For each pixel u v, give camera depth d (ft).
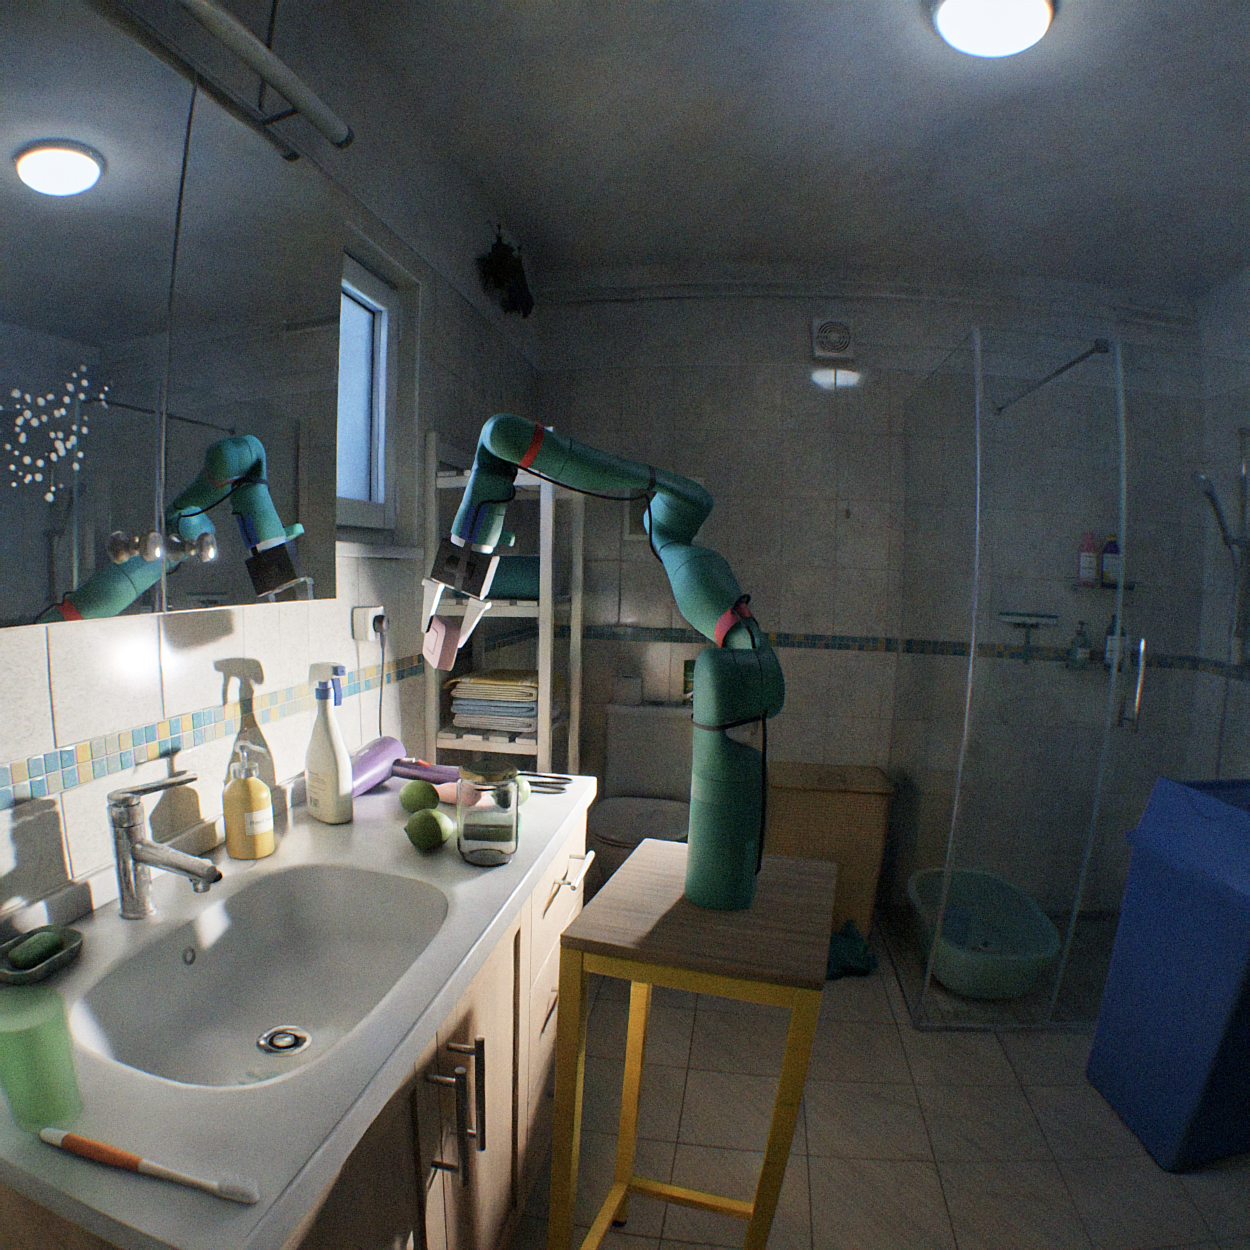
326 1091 1.862
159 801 3.310
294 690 4.431
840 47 4.137
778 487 8.799
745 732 9.084
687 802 9.073
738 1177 4.660
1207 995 3.794
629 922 2.962
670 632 9.422
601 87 5.024
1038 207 5.839
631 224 7.651
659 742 9.059
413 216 5.524
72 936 2.492
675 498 3.881
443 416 6.418
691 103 5.162
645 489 3.877
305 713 4.563
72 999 2.174
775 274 8.413
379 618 5.119
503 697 6.436
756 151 5.830
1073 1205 3.789
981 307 7.748
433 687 6.324
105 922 2.746
